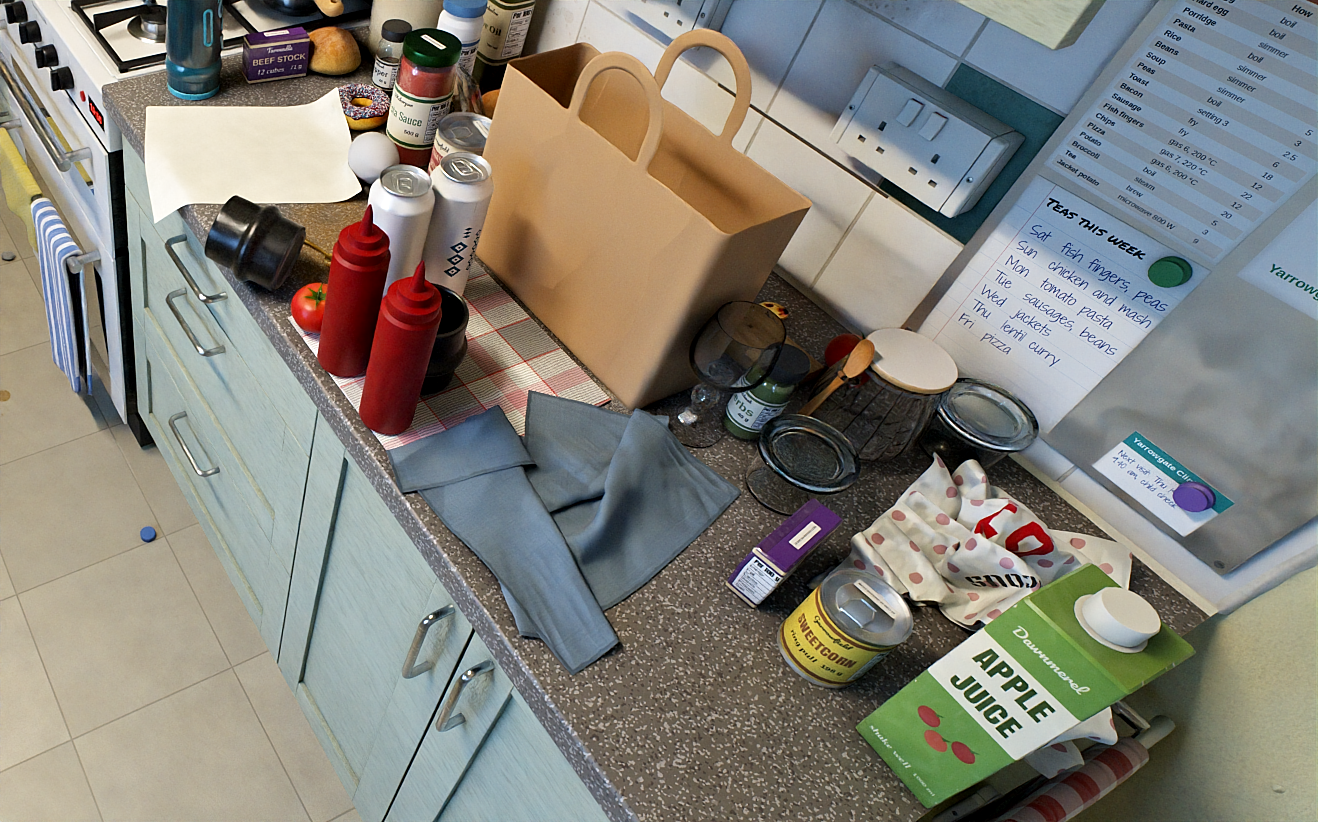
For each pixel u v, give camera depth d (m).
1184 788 0.931
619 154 0.896
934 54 0.924
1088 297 0.862
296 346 1.038
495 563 0.852
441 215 0.992
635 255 0.918
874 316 1.062
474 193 0.969
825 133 1.048
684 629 0.826
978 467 0.897
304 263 1.131
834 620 0.750
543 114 0.972
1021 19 0.584
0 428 2.088
